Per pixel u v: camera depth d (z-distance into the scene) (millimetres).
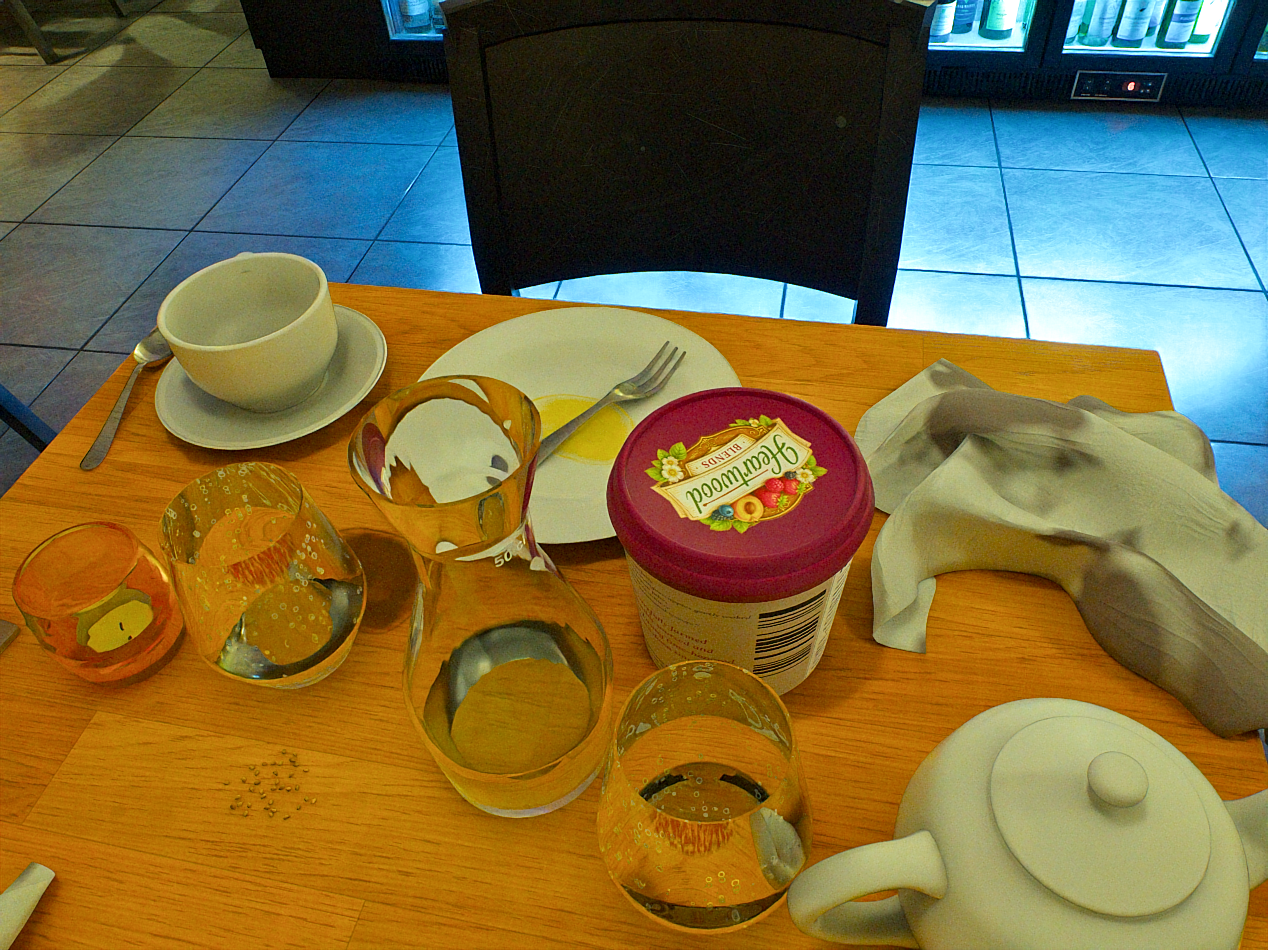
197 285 601
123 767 446
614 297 1974
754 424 424
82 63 3050
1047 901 294
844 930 341
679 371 598
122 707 469
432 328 675
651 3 892
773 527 381
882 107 868
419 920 390
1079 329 1821
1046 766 312
